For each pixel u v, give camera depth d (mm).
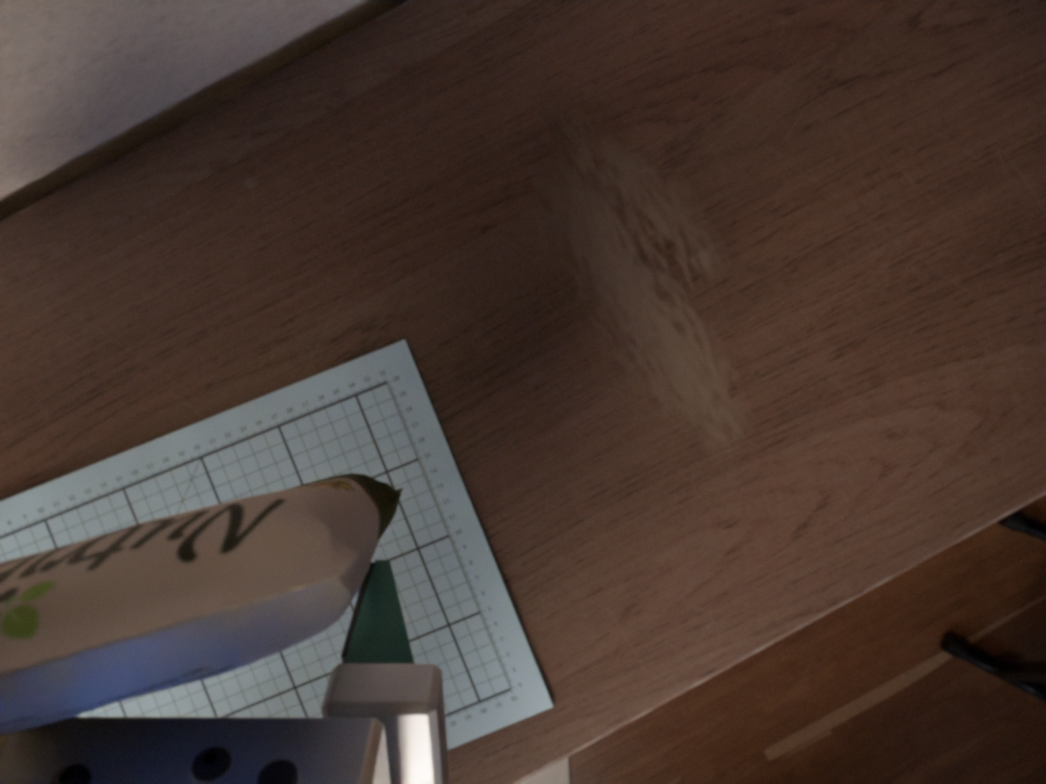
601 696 525
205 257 520
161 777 133
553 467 524
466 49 521
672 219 523
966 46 525
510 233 522
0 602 108
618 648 525
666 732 1381
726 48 523
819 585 526
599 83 522
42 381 519
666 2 522
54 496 516
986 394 527
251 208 520
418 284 522
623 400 524
